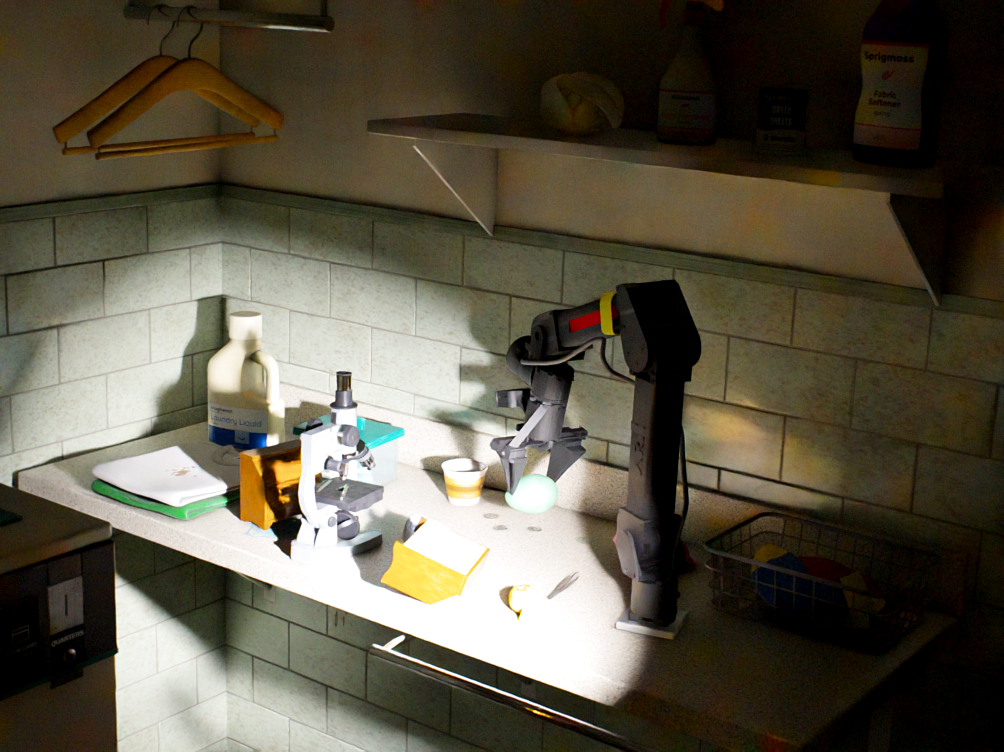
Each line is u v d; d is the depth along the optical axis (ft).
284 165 9.188
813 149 6.991
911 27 6.232
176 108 9.163
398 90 8.549
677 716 6.104
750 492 7.605
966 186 6.138
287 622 9.864
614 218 7.828
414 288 8.713
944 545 7.030
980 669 7.028
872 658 6.551
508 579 7.280
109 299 8.991
